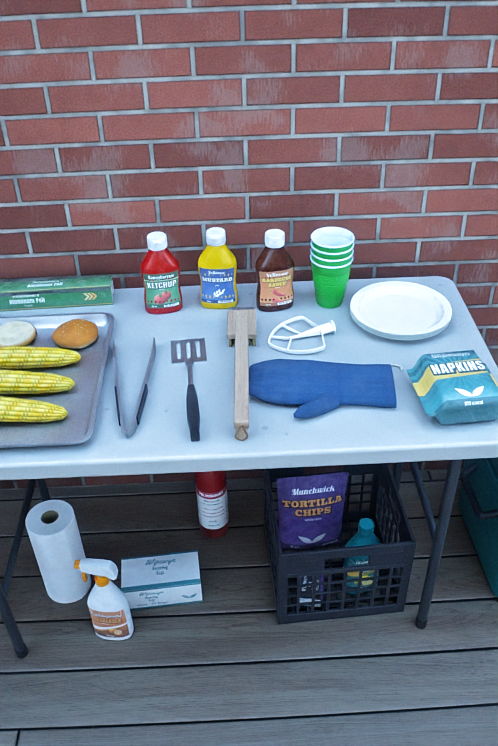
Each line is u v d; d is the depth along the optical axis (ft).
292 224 5.804
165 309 5.557
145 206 5.655
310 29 4.918
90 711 5.585
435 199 5.723
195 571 6.283
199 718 5.530
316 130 5.349
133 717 5.543
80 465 4.342
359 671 5.812
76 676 5.822
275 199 5.668
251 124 5.301
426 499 5.824
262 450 4.376
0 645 6.054
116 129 5.279
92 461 4.340
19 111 5.165
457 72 5.131
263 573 6.596
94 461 4.340
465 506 6.874
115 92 5.118
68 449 4.416
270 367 4.881
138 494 7.407
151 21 4.843
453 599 6.333
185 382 4.913
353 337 5.288
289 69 5.075
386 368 4.880
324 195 5.665
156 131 5.302
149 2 4.770
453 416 4.422
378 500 6.851
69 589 6.267
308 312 5.562
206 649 6.000
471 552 6.726
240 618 6.230
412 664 5.848
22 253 5.852
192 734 5.429
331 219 5.792
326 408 4.581
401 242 5.942
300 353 5.108
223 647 6.012
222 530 6.880
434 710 5.534
